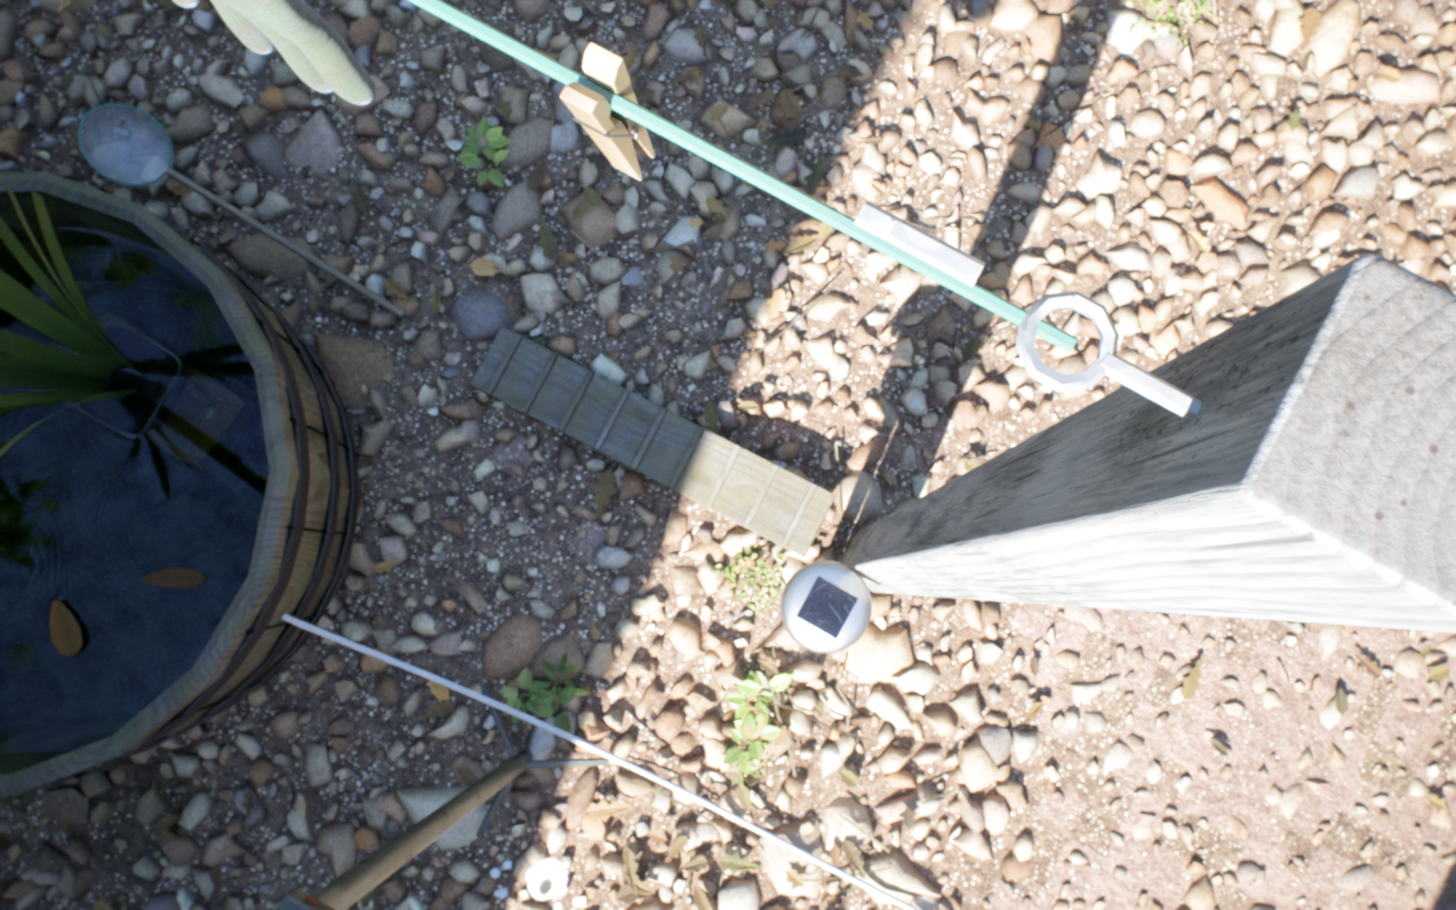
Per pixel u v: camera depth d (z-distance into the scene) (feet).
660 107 6.190
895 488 5.964
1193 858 5.717
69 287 4.555
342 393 6.015
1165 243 6.049
